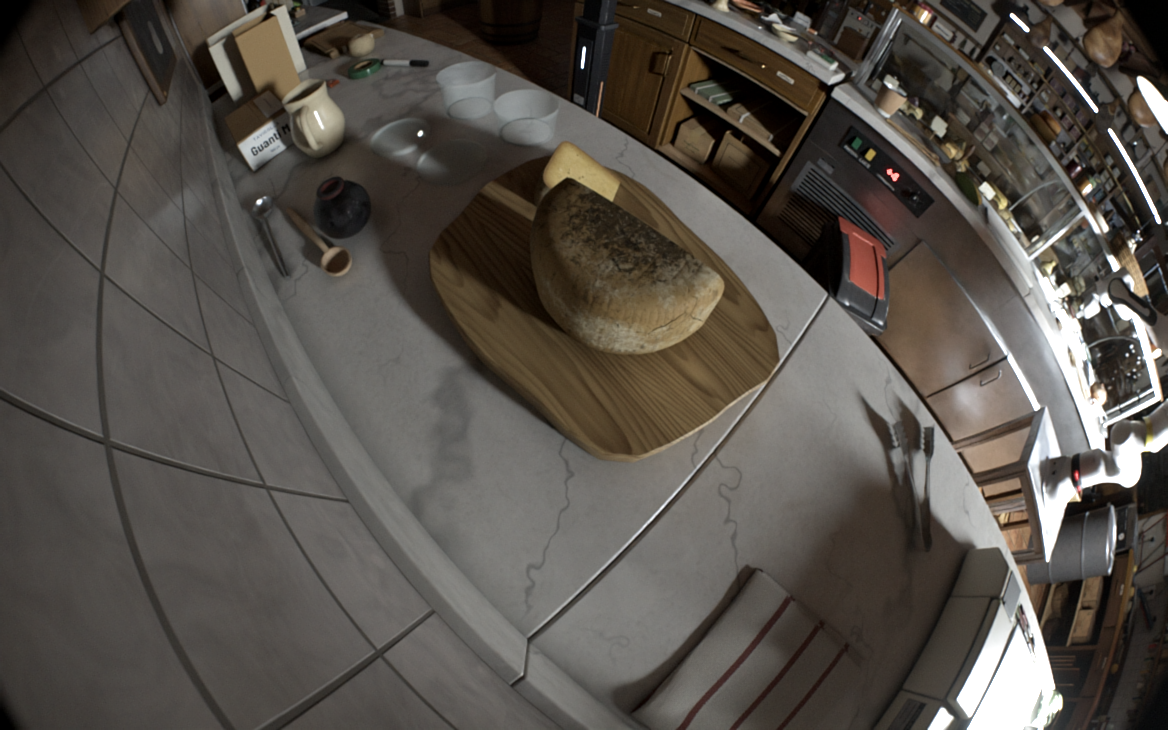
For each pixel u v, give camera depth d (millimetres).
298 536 153
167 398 109
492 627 258
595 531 345
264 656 74
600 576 332
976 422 1121
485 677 199
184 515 84
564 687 253
